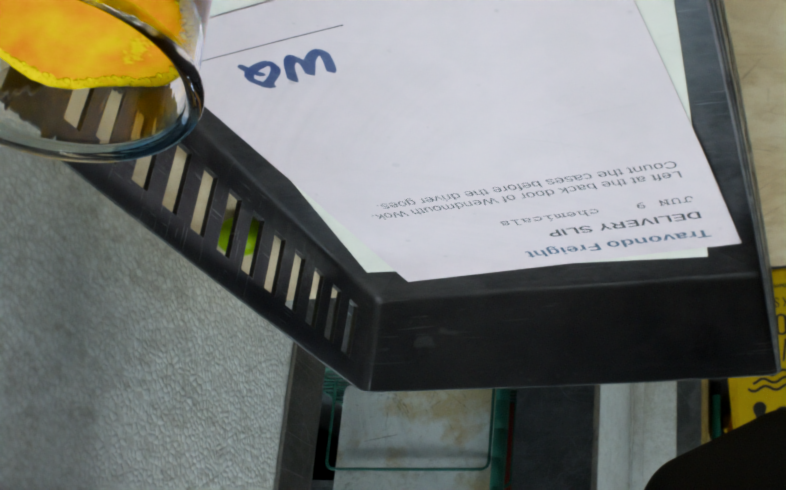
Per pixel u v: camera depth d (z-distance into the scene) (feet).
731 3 1.219
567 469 5.149
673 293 1.936
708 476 0.346
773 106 1.409
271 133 1.581
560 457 5.191
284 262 1.831
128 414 1.778
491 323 2.058
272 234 1.796
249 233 1.857
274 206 1.803
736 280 1.895
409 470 6.030
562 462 5.175
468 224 1.803
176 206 1.544
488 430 6.020
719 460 0.346
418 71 1.394
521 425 5.347
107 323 1.747
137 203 1.449
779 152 1.518
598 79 1.368
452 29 1.301
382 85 1.434
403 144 1.575
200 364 2.005
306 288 1.902
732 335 1.859
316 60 1.392
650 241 1.794
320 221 1.862
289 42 1.359
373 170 1.659
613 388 5.818
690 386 6.272
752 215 1.266
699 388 6.243
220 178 1.651
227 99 1.502
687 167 1.552
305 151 1.623
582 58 1.329
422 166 1.632
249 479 2.134
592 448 5.149
